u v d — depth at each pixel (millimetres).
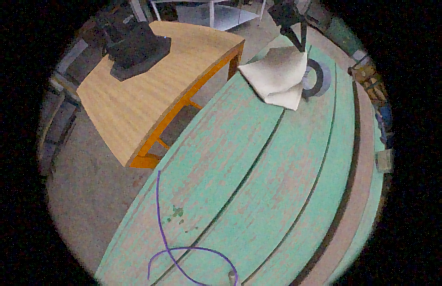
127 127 187
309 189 193
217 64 242
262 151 217
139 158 204
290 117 227
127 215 179
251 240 173
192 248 165
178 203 189
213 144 213
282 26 119
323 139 217
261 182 198
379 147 214
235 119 223
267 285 142
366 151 186
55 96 697
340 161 204
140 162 214
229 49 233
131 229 173
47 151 820
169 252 158
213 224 182
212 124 221
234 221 183
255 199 191
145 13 1042
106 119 192
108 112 196
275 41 299
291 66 188
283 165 204
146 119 190
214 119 223
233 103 231
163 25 281
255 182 198
